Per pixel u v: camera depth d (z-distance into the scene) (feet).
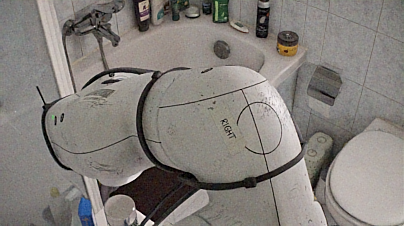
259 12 5.850
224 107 0.911
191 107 0.940
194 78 0.992
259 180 0.924
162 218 1.205
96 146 1.219
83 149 1.238
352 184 4.720
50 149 1.538
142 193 4.310
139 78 1.288
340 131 6.323
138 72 1.606
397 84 5.237
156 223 1.197
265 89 0.950
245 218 0.961
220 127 0.912
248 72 0.962
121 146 1.228
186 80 1.017
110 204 2.349
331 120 6.326
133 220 2.348
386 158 4.942
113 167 1.255
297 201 0.968
